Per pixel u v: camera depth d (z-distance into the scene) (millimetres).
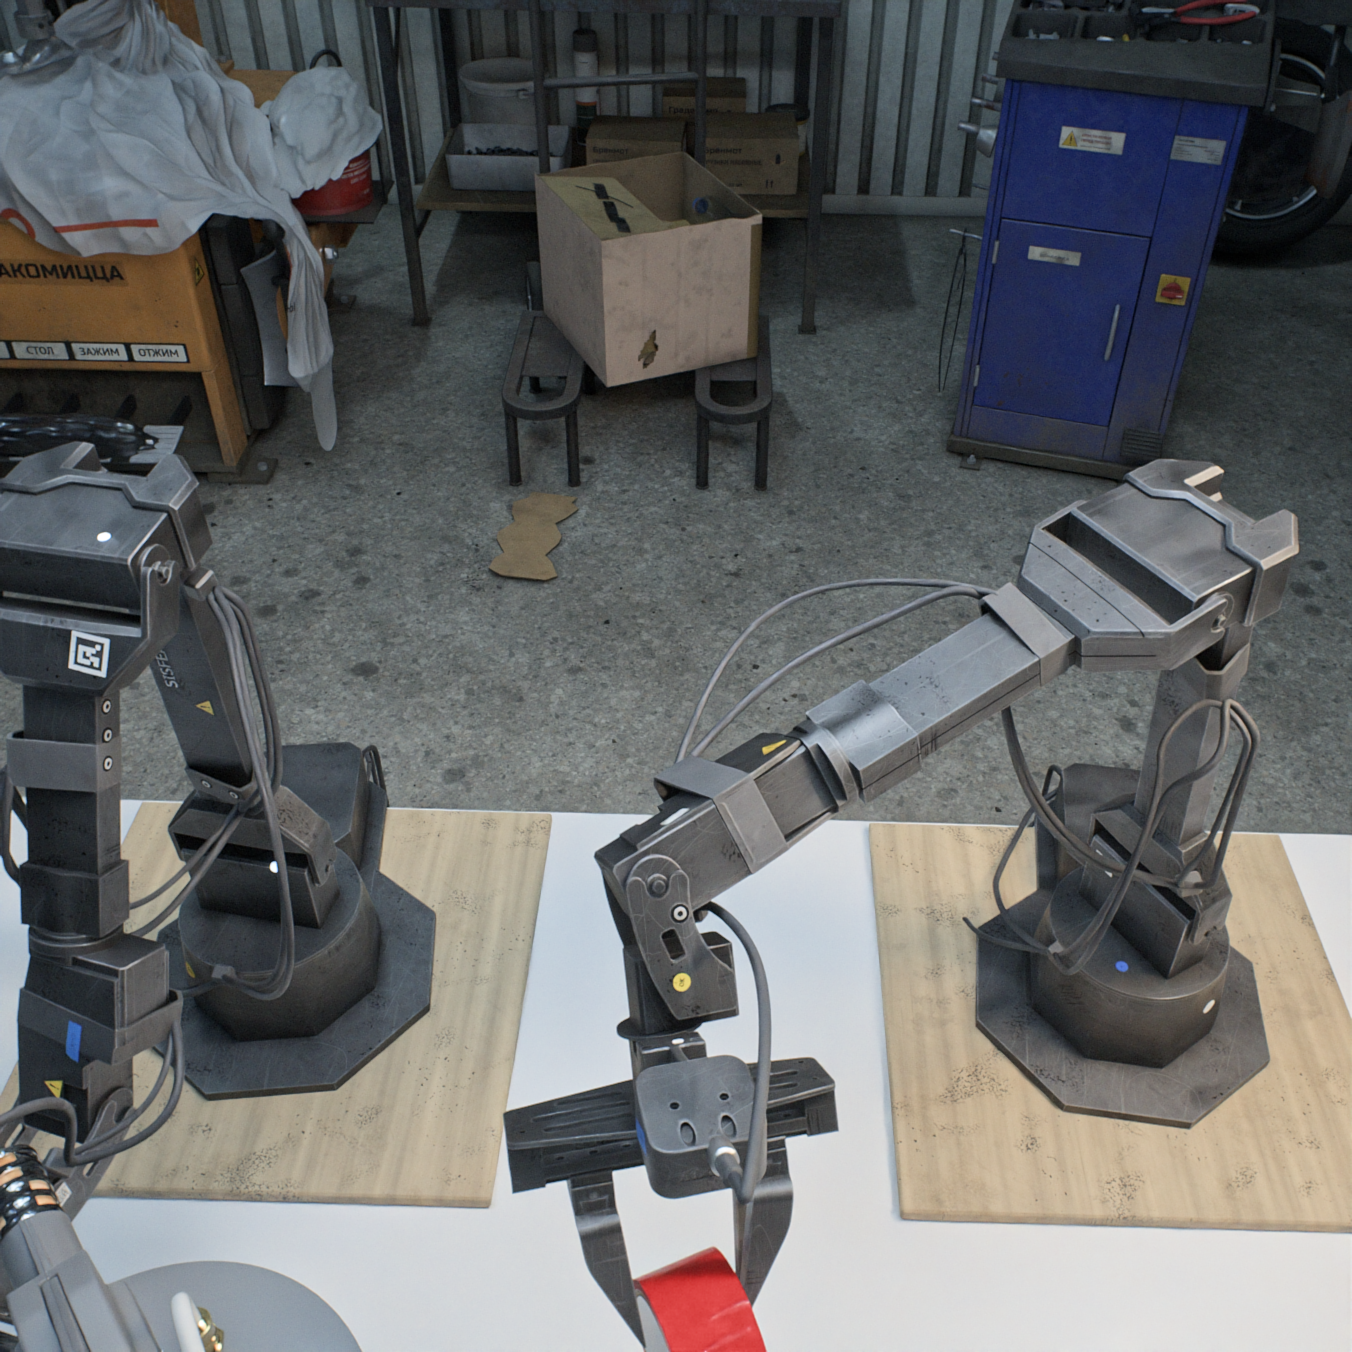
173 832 898
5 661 674
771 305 3568
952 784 2224
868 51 3767
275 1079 925
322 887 924
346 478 2887
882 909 1061
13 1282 581
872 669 2443
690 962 602
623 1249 603
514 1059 964
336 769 1089
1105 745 2303
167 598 672
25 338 2644
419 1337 816
